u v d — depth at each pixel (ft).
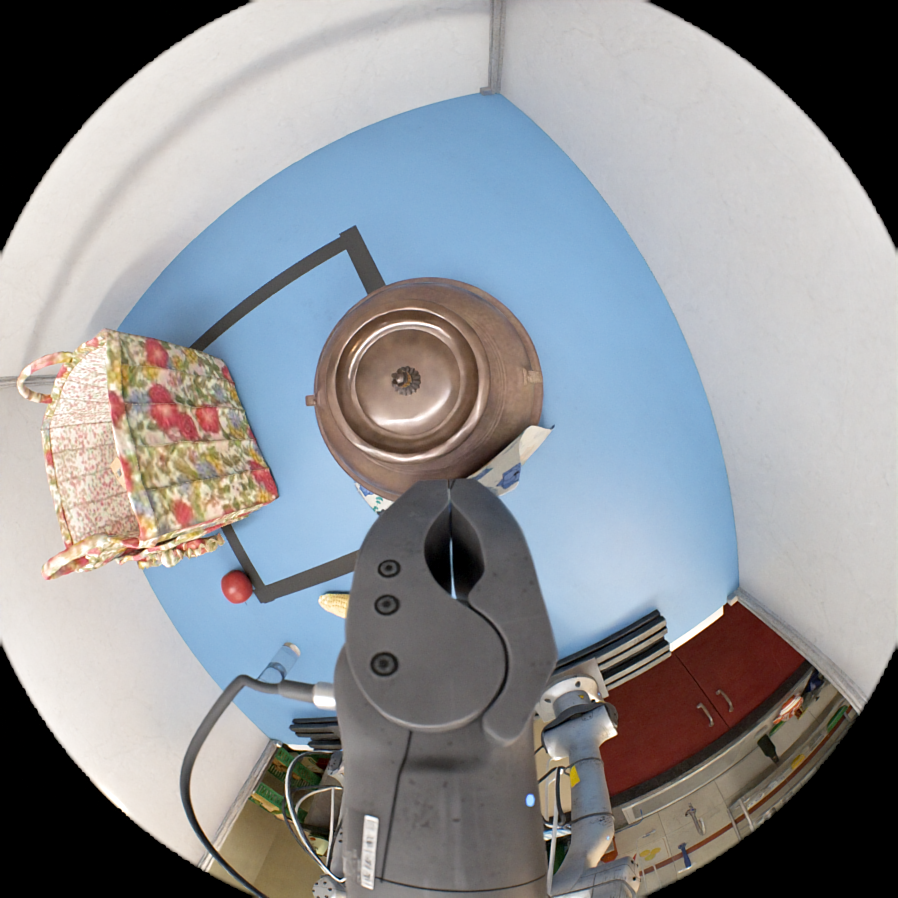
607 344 1.461
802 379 0.704
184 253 1.503
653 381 1.466
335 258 1.480
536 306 1.462
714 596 1.570
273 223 1.465
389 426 0.971
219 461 1.210
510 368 1.128
